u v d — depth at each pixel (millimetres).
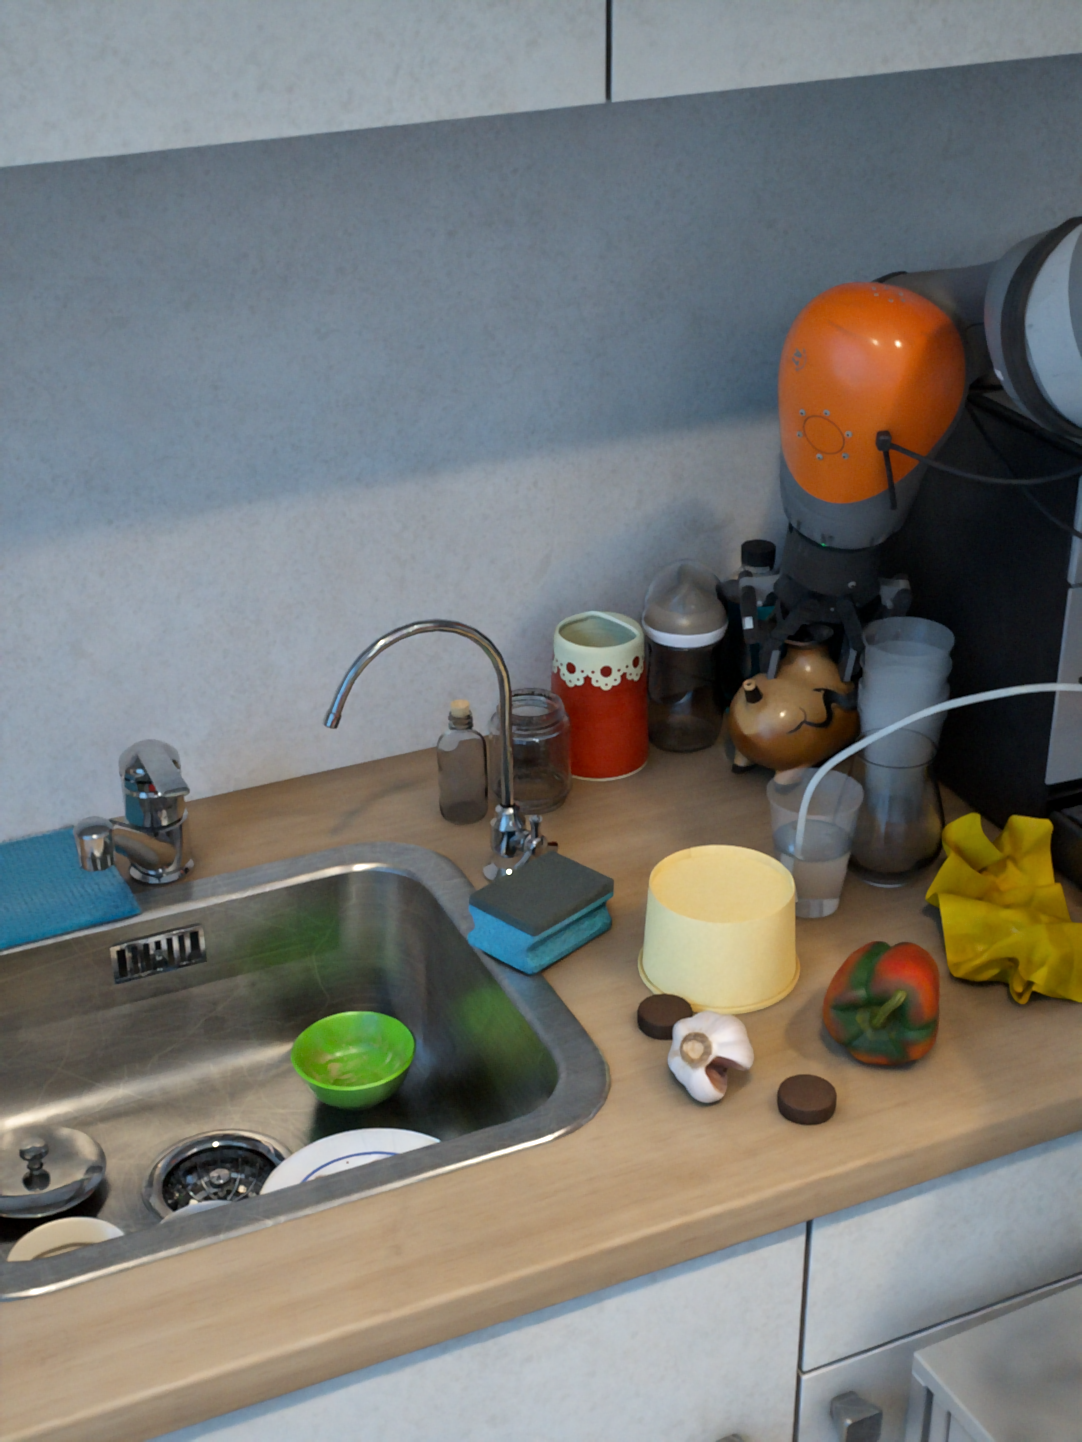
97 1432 1118
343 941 1616
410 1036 1579
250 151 1477
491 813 1664
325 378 1577
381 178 1526
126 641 1604
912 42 1306
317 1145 1511
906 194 1720
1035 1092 1341
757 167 1651
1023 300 1279
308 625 1665
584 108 1568
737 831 1634
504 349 1629
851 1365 1383
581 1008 1428
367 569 1665
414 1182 1270
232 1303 1181
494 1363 1238
